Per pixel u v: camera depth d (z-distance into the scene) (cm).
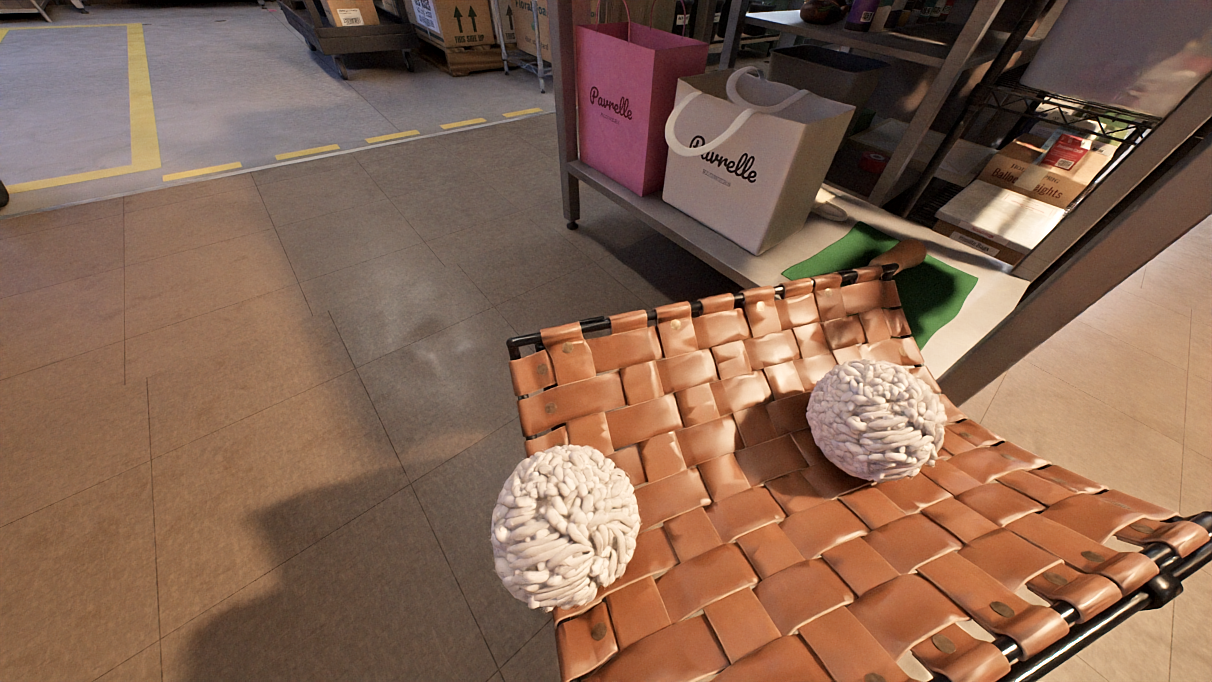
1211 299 117.2
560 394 30.4
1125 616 20.9
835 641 19.8
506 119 180.2
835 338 37.1
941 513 26.6
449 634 50.8
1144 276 123.7
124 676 46.0
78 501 58.5
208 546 55.7
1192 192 32.1
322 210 117.3
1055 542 23.7
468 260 105.4
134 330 81.3
